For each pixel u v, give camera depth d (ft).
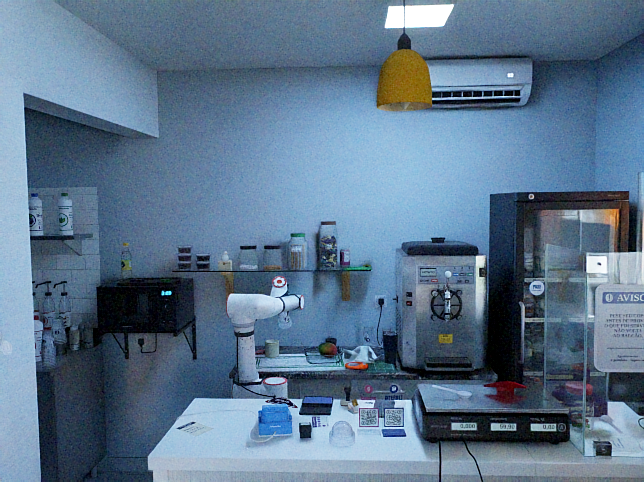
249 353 8.530
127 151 11.949
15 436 6.127
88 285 12.188
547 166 11.468
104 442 12.300
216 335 12.106
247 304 8.326
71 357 11.069
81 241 12.129
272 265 11.670
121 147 11.951
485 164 11.537
